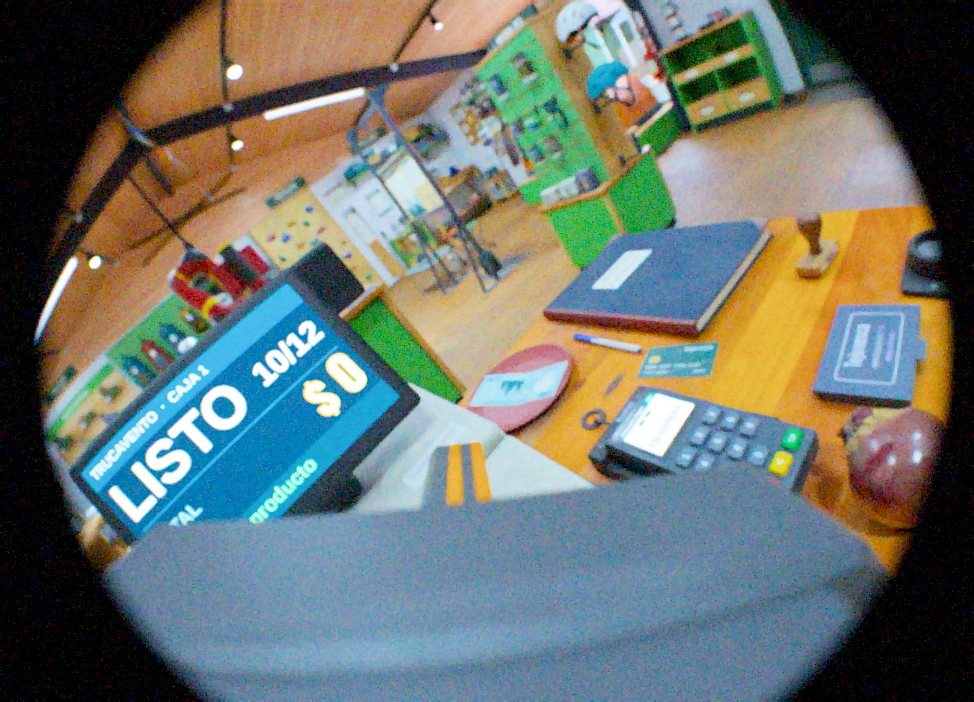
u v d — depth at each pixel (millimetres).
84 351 5008
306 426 244
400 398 266
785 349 372
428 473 98
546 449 465
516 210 6291
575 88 2163
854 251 405
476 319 3583
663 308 506
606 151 2330
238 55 3177
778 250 489
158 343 5566
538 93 2254
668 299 515
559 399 522
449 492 82
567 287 722
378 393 261
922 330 288
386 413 261
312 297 255
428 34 4404
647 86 4352
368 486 285
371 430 257
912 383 254
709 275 502
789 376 348
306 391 246
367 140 6936
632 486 55
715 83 3879
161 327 5530
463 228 3795
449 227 7978
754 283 471
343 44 3861
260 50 3278
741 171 2801
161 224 5437
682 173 3444
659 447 325
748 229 521
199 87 3349
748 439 290
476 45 5258
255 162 6044
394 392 264
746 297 461
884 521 196
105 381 5192
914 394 260
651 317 507
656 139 4255
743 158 2954
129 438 208
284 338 246
